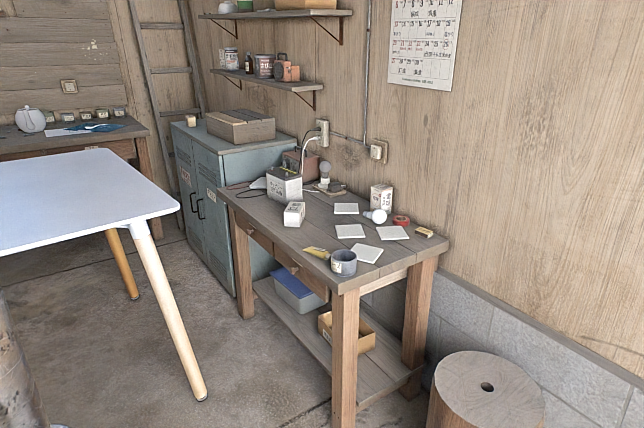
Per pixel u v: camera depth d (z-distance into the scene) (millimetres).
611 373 1155
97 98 3102
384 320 1971
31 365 1994
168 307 1597
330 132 1973
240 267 2141
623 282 1076
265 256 2385
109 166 1845
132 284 2389
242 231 2076
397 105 1583
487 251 1393
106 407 1769
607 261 1094
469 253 1458
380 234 1542
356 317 1399
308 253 1432
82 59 2977
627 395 1135
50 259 2881
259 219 1687
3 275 2706
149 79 3028
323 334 1871
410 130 1557
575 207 1128
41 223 1318
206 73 3162
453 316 1592
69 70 2957
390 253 1430
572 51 1050
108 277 2669
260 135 2184
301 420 1697
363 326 1864
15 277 2682
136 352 2057
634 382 1111
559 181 1146
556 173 1148
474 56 1271
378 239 1524
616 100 997
